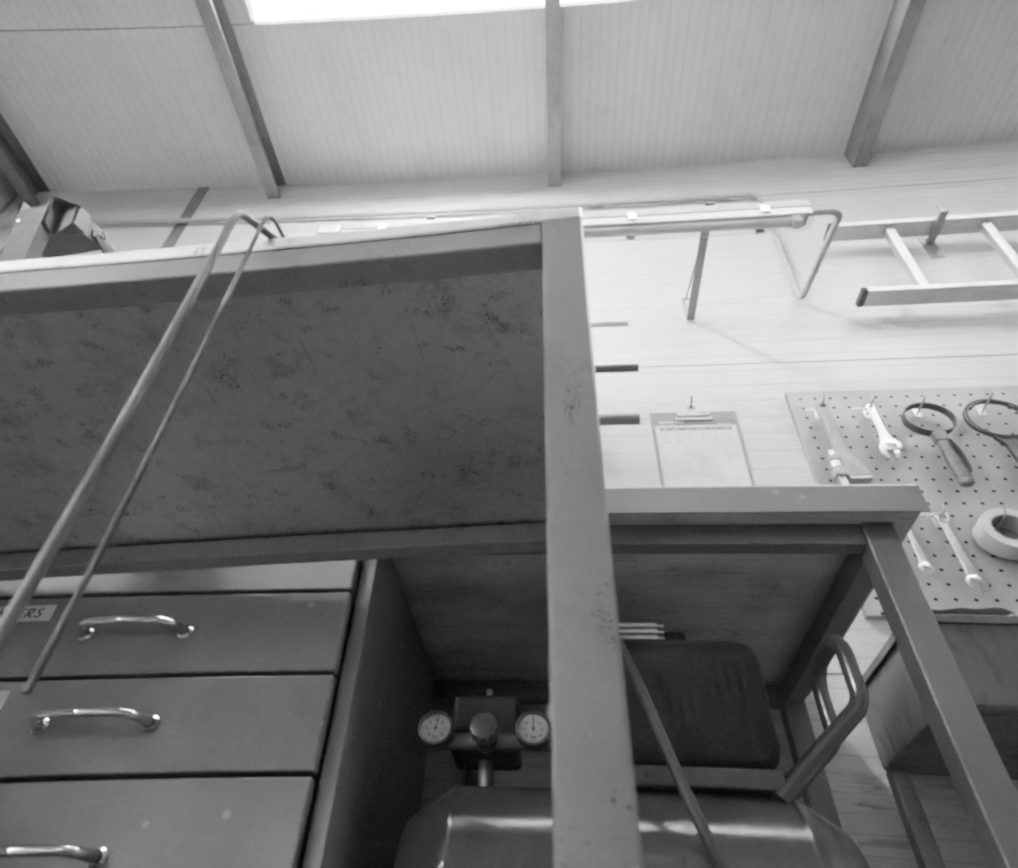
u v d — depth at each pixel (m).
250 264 0.603
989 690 1.159
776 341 2.292
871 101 2.812
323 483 0.865
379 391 0.741
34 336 0.701
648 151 3.066
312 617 0.990
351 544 0.927
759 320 2.369
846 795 1.400
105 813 0.844
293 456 0.827
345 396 0.749
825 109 2.926
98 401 0.767
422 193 3.108
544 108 2.944
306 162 3.154
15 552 1.001
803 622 1.283
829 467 1.908
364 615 1.008
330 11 2.747
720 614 1.274
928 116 2.943
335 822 0.856
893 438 1.961
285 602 1.010
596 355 2.308
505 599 1.263
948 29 2.715
